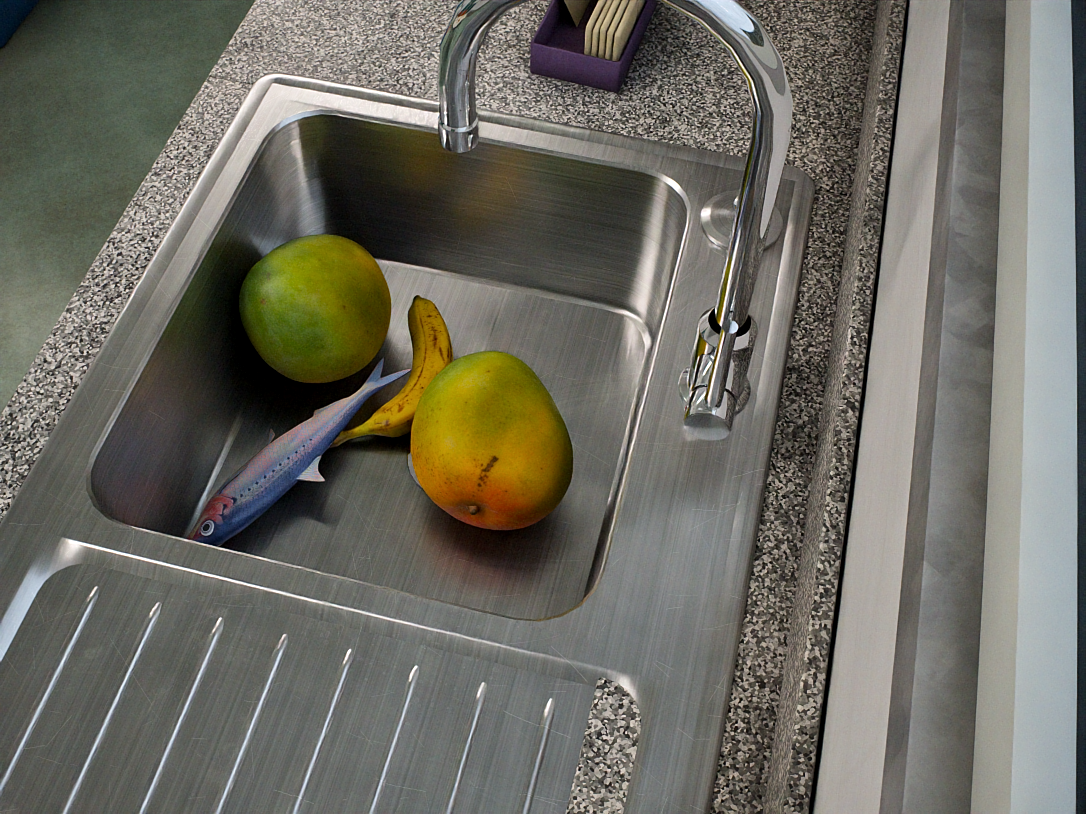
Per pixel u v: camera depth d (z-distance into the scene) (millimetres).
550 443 979
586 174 1070
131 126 2364
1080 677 462
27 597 813
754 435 896
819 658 704
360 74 1117
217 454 1073
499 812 742
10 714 768
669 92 1113
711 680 787
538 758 759
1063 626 434
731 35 650
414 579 1015
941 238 621
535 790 751
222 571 823
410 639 805
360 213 1173
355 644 803
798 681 708
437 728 772
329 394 1120
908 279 733
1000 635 450
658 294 1131
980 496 518
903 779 449
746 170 731
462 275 1202
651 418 904
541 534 1042
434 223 1160
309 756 756
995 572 476
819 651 707
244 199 1041
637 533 848
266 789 746
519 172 1087
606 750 762
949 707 464
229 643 801
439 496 986
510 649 797
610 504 1059
